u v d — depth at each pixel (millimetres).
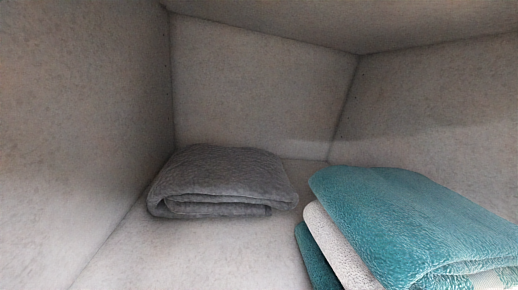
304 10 266
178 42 413
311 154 609
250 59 454
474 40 262
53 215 163
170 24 397
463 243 138
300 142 581
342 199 188
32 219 145
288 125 549
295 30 371
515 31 224
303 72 490
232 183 307
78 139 183
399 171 262
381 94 418
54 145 158
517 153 215
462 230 150
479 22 217
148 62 317
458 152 270
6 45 120
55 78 154
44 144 150
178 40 412
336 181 214
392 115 385
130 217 279
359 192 194
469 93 263
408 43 335
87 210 203
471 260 140
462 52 275
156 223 276
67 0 159
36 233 149
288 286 221
